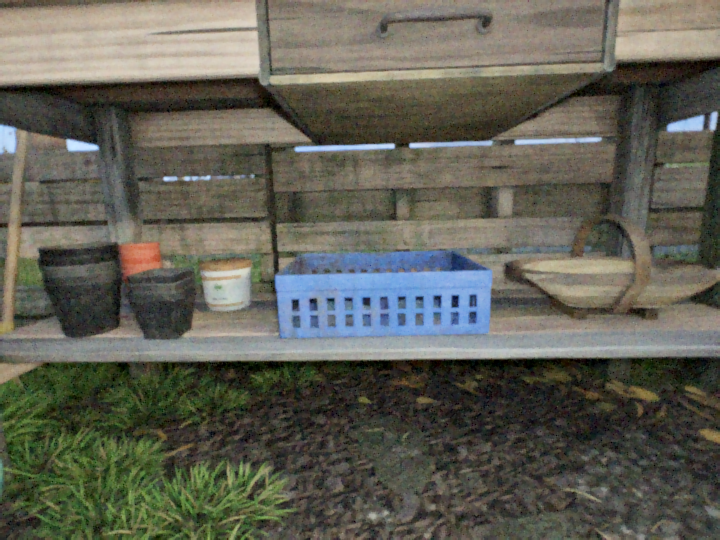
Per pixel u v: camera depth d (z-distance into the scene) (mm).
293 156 1111
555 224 1118
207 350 645
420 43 479
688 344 616
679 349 609
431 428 837
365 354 631
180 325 708
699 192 1087
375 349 632
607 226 1114
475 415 884
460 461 728
